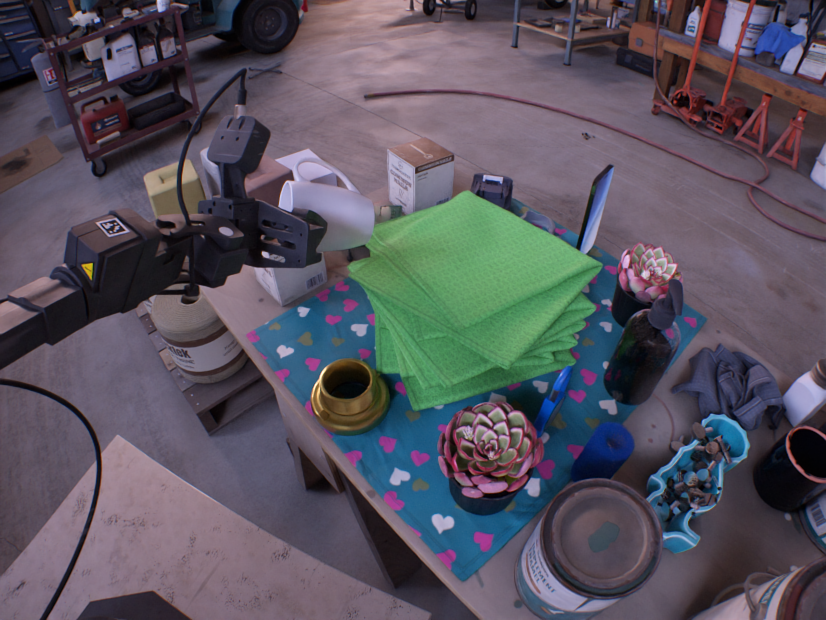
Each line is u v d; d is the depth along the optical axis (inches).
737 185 95.64
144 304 58.38
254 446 53.94
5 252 82.03
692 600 16.26
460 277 24.28
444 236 26.81
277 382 24.71
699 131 112.86
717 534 18.15
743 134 117.21
